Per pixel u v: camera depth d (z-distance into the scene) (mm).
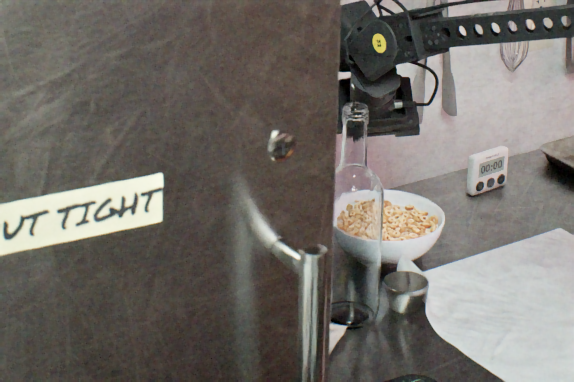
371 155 2429
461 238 2280
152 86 1204
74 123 1177
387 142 2439
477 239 2277
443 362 1958
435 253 2235
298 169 1301
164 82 1209
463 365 1952
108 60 1177
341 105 2093
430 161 2497
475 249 2248
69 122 1174
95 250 1217
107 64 1178
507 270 2185
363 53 1964
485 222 2329
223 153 1256
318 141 1304
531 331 2024
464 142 2525
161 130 1219
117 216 1219
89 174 1196
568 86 2616
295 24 1259
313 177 1312
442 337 2011
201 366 1304
